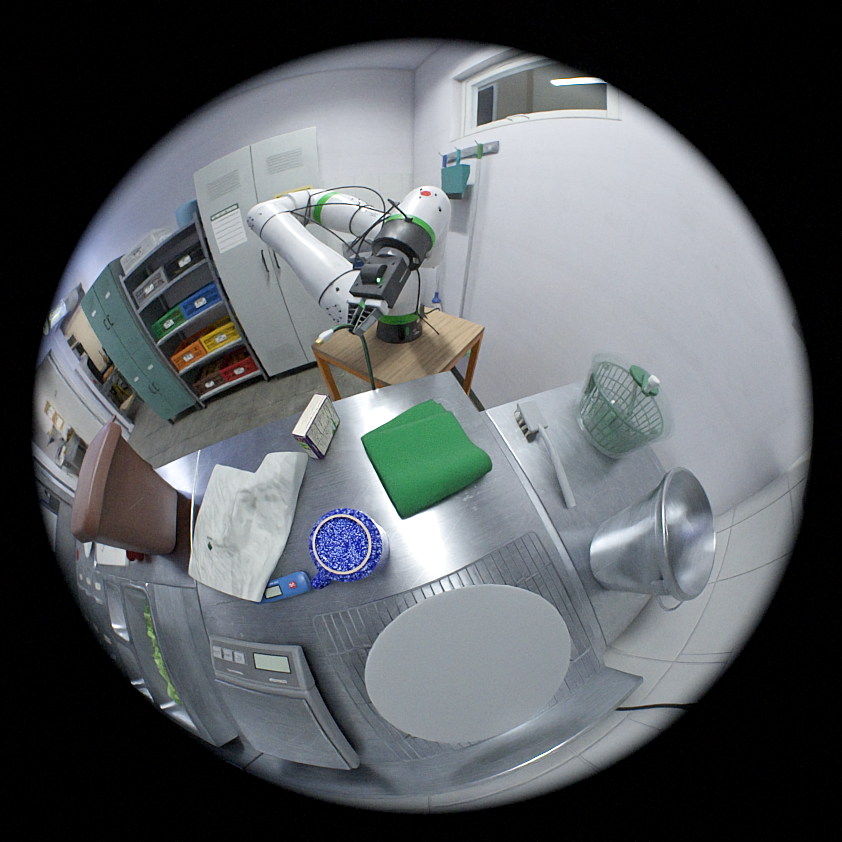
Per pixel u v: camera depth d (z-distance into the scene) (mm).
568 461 402
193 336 1222
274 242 329
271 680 103
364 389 1669
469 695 122
